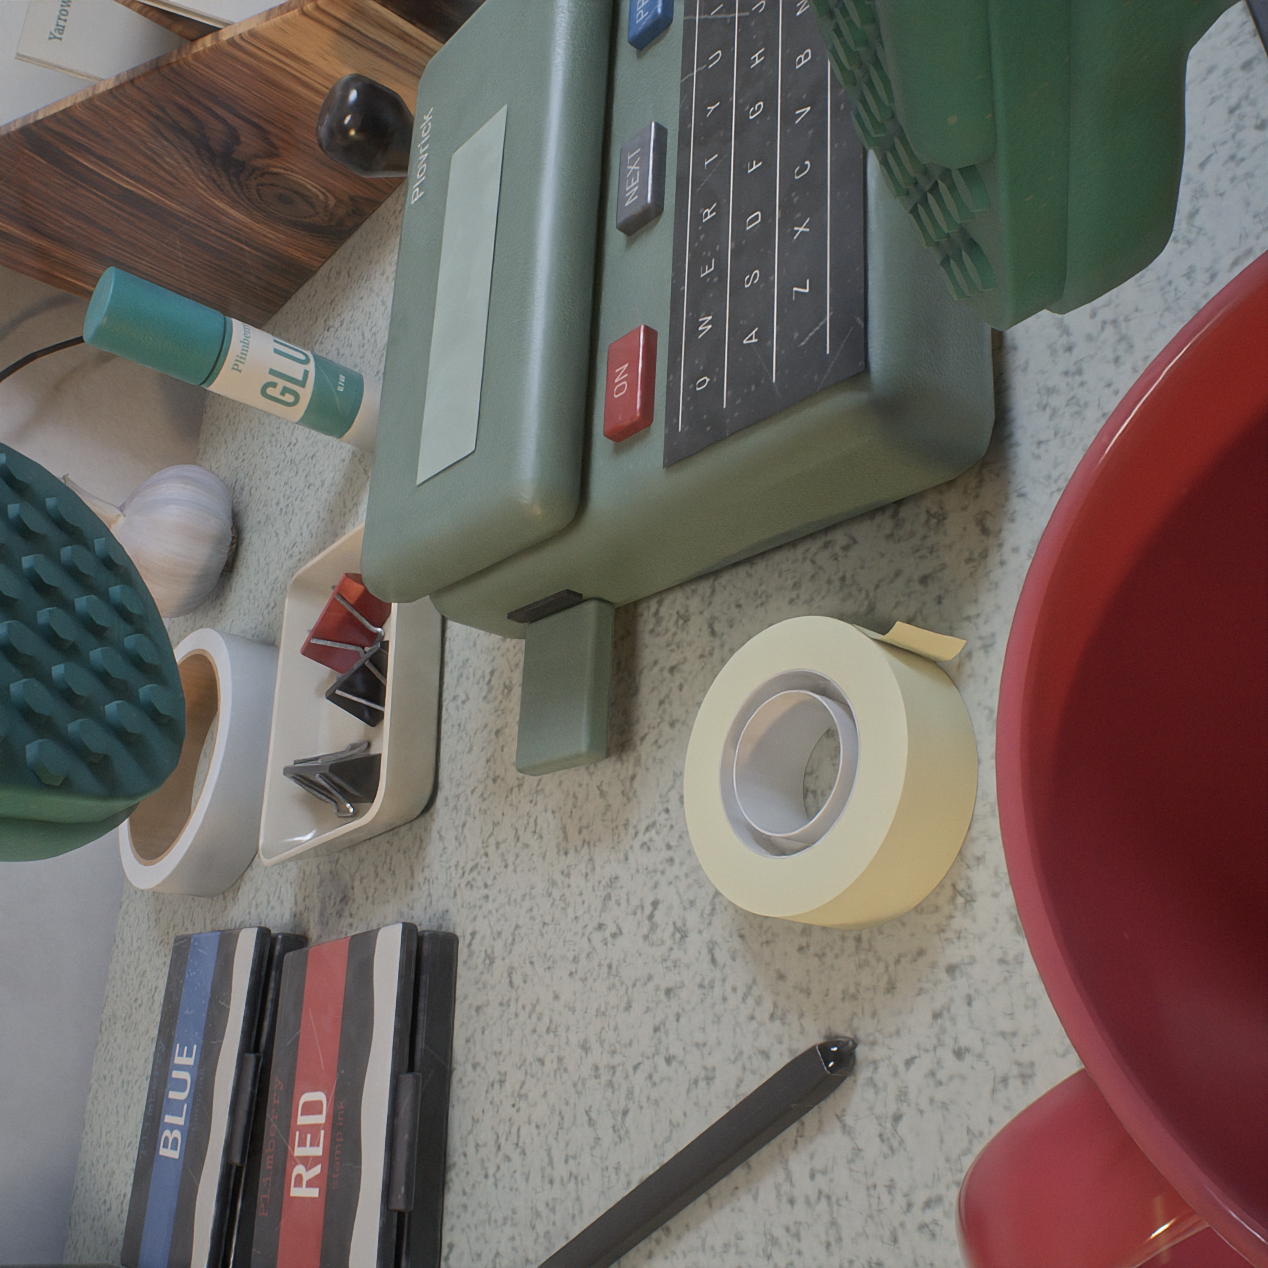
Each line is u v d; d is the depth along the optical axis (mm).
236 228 522
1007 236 63
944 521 241
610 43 308
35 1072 514
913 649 226
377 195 502
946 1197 206
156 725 91
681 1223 248
